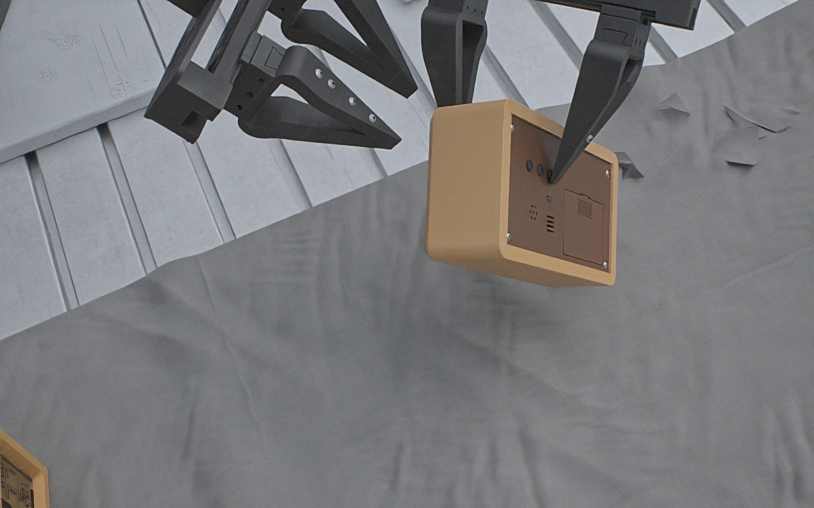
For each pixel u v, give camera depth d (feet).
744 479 1.869
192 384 2.101
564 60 2.465
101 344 2.207
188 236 2.334
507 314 2.114
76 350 2.207
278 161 2.467
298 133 1.641
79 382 2.164
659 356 2.020
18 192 2.471
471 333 2.102
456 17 1.691
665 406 1.963
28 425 2.125
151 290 2.255
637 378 2.001
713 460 1.895
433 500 1.925
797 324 2.017
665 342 2.034
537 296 2.127
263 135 1.642
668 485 1.881
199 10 1.582
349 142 1.679
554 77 2.441
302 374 2.103
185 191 2.405
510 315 2.112
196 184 2.412
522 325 2.096
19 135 2.503
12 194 2.470
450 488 1.933
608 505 1.876
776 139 2.253
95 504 2.012
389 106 2.461
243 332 2.176
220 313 2.207
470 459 1.958
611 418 1.964
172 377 2.128
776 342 2.003
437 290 2.167
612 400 1.984
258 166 2.416
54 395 2.155
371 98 2.482
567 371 2.028
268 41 1.540
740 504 1.846
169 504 1.991
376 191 2.328
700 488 1.871
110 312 2.248
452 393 2.036
